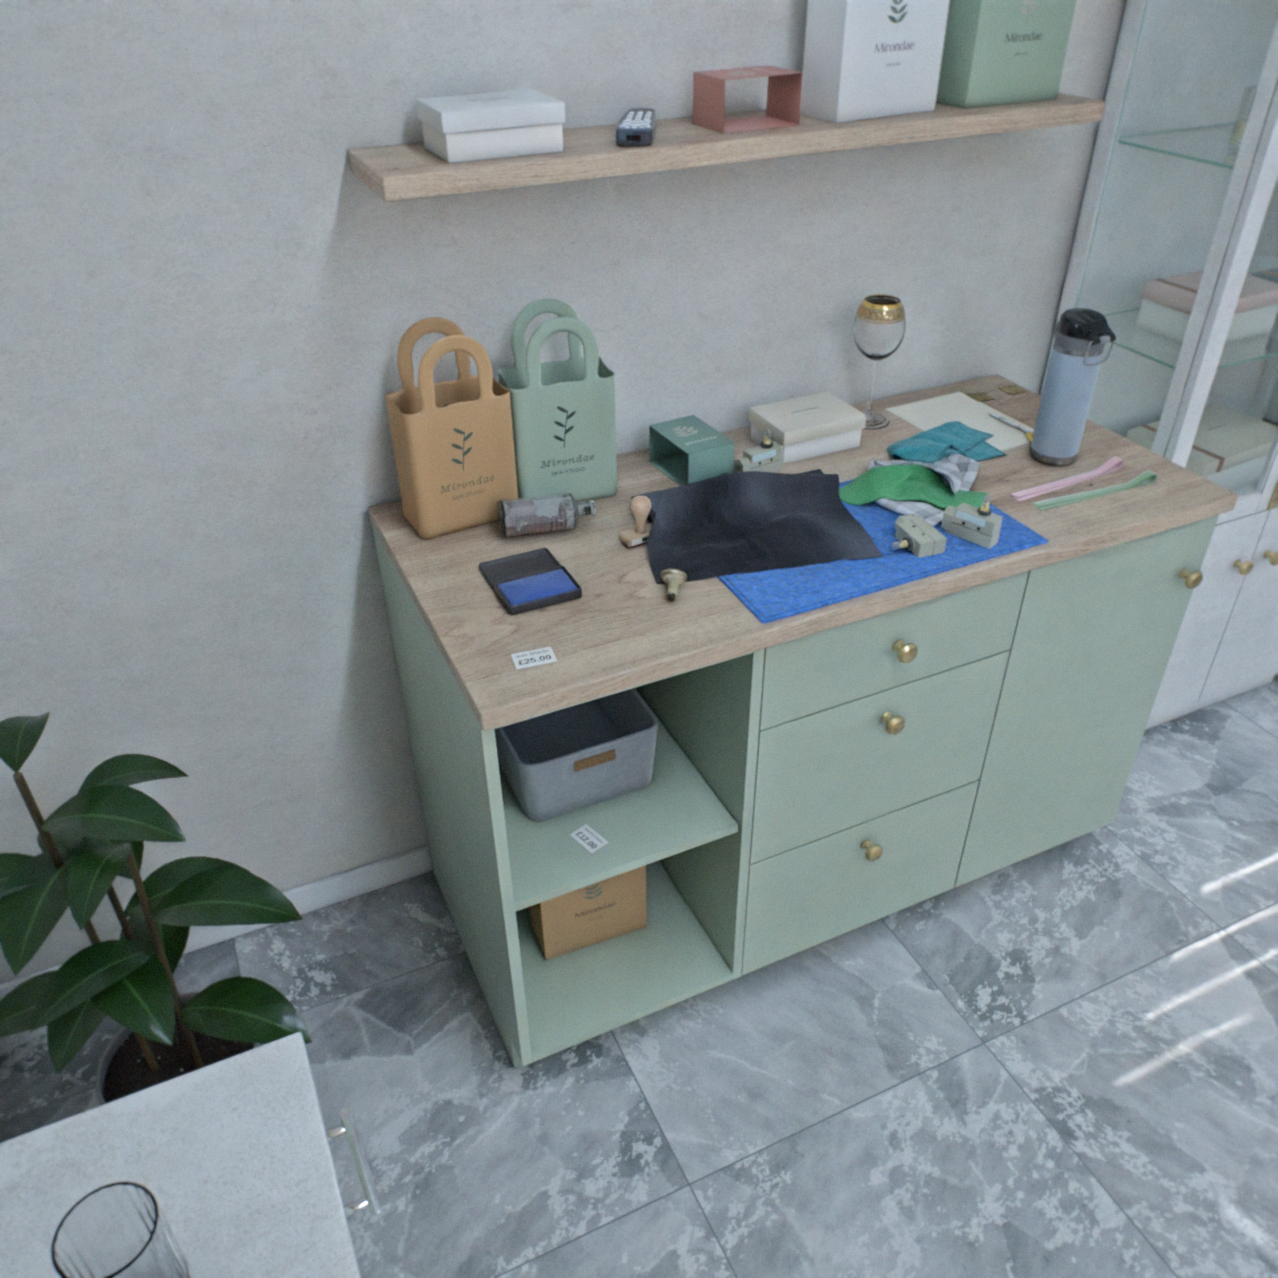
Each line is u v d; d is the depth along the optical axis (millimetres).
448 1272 1617
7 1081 1883
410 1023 1972
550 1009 1857
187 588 1720
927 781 1857
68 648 1688
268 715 1911
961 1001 2000
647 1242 1650
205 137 1403
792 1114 1820
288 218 1497
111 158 1371
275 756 1964
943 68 1712
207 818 1972
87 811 1345
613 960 1940
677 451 1908
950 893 2214
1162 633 1931
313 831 2095
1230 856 2291
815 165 1803
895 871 1968
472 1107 1835
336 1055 1919
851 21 1536
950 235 1998
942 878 2055
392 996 2020
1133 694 1999
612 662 1405
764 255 1851
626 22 1553
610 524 1707
